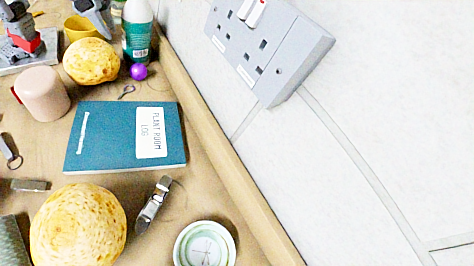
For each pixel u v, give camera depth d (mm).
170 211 260
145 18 332
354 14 116
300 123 186
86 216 143
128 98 362
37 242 112
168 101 397
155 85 413
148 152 292
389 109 113
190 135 363
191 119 370
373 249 134
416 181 102
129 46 367
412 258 103
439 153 87
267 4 137
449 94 78
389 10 95
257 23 151
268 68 156
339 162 156
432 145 91
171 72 407
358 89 130
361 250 145
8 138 213
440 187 87
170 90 420
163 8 425
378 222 129
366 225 139
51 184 211
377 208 129
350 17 119
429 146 92
